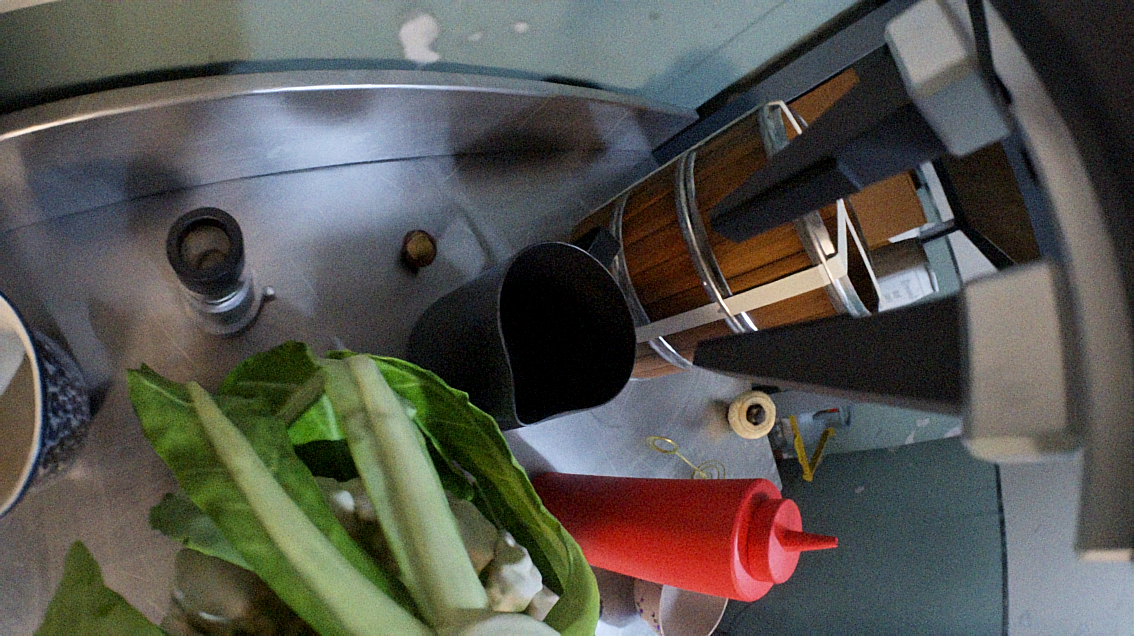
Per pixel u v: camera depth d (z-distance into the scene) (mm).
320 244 233
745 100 438
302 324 213
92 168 130
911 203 372
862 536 1088
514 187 339
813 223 179
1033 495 655
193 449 89
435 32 215
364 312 237
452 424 170
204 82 141
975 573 613
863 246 264
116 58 116
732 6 279
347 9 171
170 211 182
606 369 209
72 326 134
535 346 275
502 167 339
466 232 297
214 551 80
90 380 134
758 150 201
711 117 478
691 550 140
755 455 427
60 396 89
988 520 734
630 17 264
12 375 100
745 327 231
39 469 71
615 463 307
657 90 404
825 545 115
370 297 242
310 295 220
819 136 56
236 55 161
